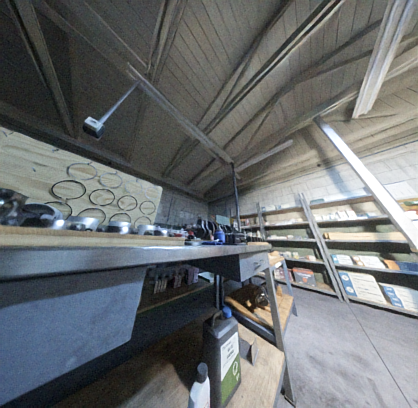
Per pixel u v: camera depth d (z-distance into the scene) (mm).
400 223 863
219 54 1842
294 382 586
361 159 2032
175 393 408
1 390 102
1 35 1356
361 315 1164
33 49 1147
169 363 511
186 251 281
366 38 1558
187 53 1776
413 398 520
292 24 1615
